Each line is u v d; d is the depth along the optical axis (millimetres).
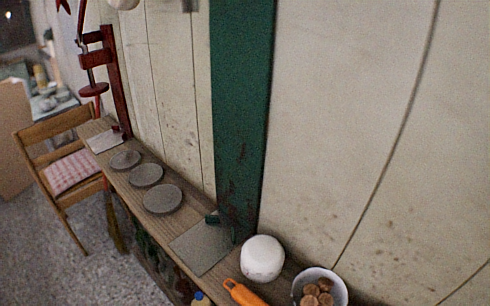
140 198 491
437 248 193
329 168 259
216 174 423
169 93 438
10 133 1433
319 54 211
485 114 126
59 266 1143
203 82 352
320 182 277
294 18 210
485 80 117
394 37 156
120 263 1222
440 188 175
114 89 646
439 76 143
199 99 378
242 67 276
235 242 408
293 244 365
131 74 532
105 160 600
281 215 356
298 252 365
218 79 314
